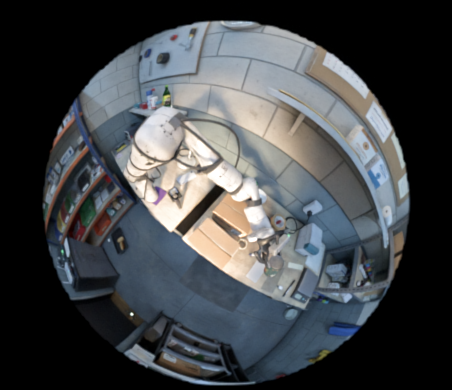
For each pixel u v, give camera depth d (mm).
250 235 348
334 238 576
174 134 154
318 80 111
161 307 795
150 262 1048
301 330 590
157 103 503
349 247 461
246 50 127
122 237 1028
